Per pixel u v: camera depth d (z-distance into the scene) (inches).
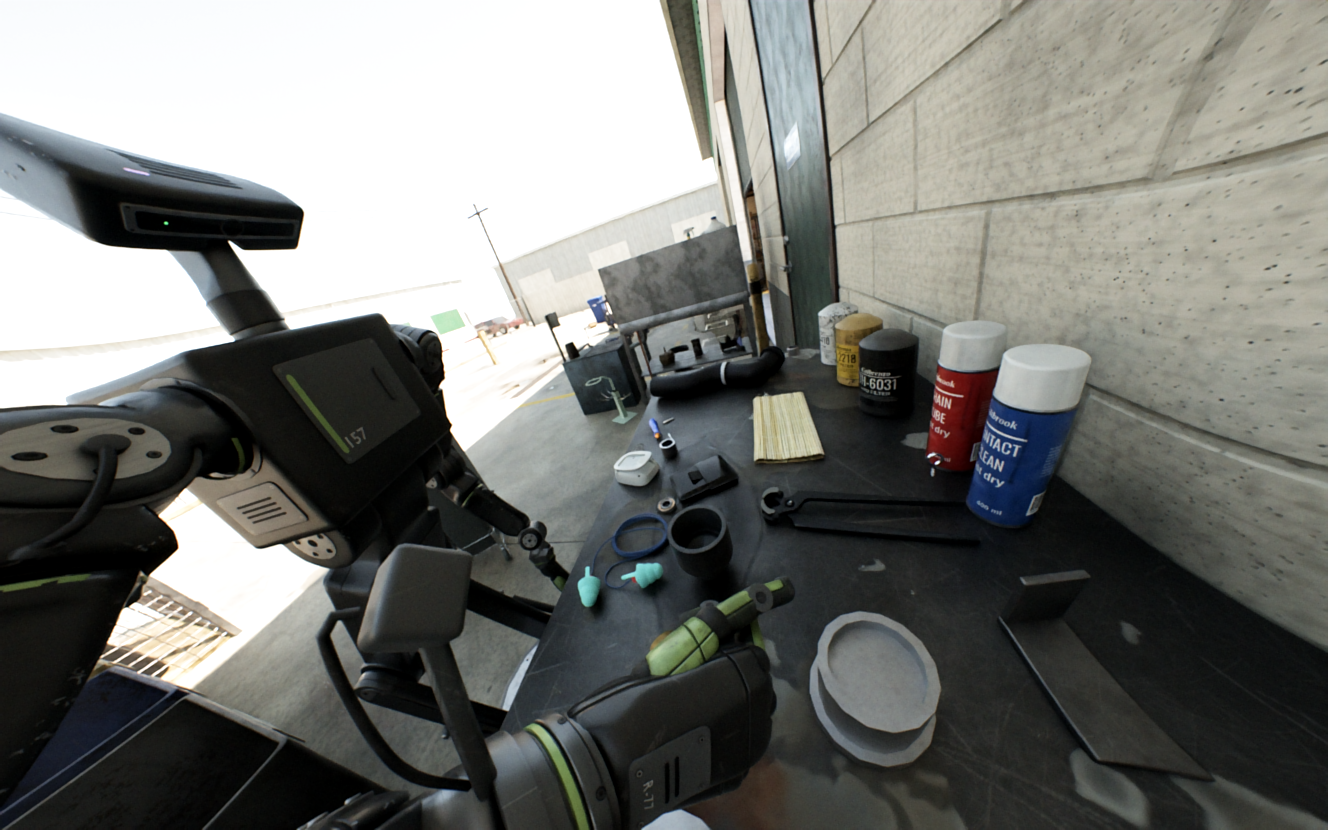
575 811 3.53
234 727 28.63
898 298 26.98
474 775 3.29
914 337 19.54
